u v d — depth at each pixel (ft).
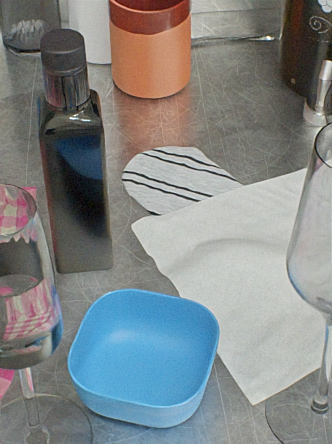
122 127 3.069
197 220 2.740
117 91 3.208
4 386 2.338
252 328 2.443
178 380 2.333
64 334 2.463
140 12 2.932
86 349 2.331
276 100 3.161
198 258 2.591
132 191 2.835
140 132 3.050
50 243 2.700
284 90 3.200
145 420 2.179
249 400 2.302
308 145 2.993
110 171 2.917
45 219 2.770
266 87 3.213
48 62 2.191
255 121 3.083
